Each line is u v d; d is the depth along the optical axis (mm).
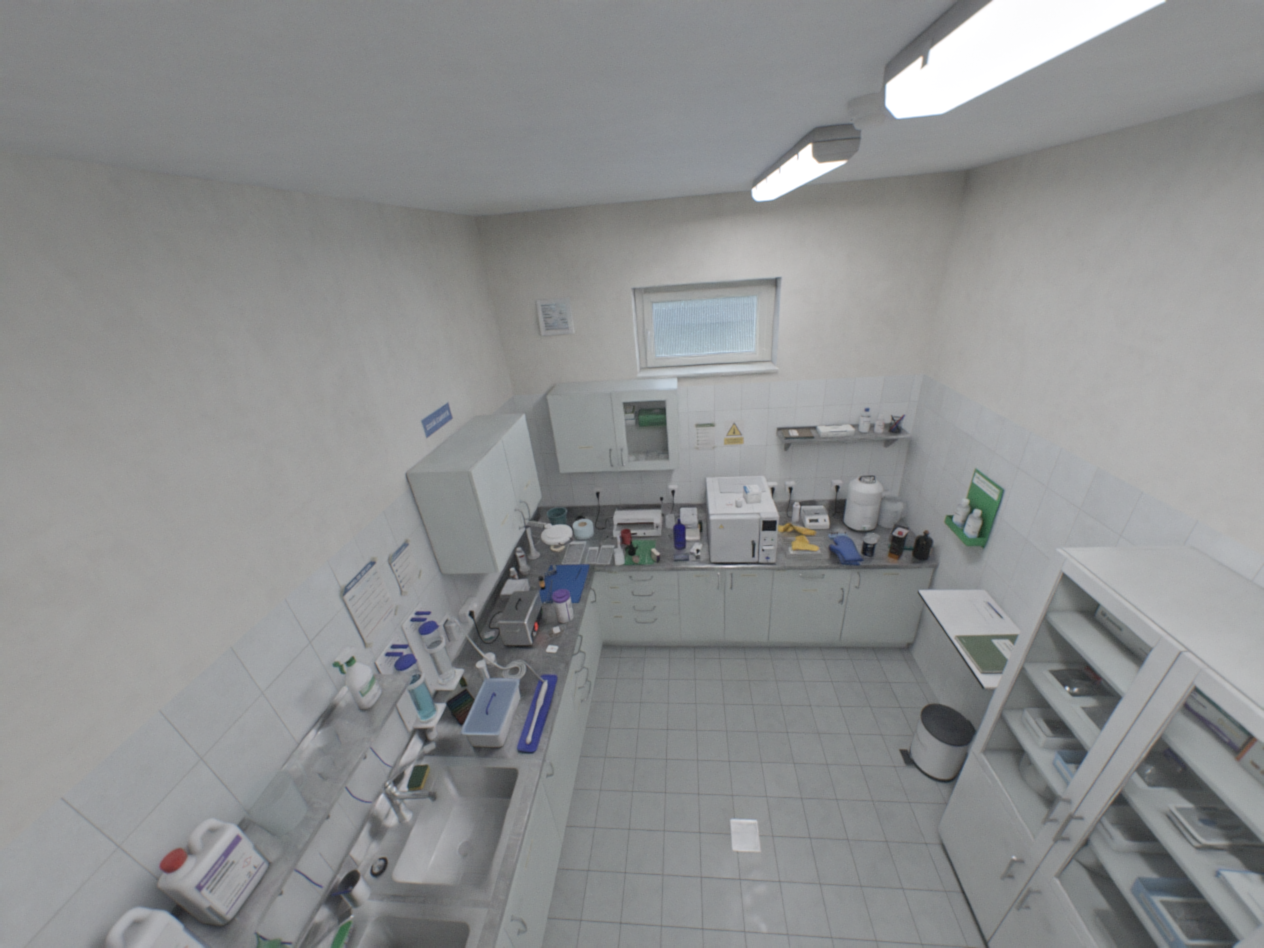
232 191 1343
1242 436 1353
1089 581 1405
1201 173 1438
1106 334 1779
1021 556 2276
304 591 1548
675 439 3175
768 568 3143
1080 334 1896
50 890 922
